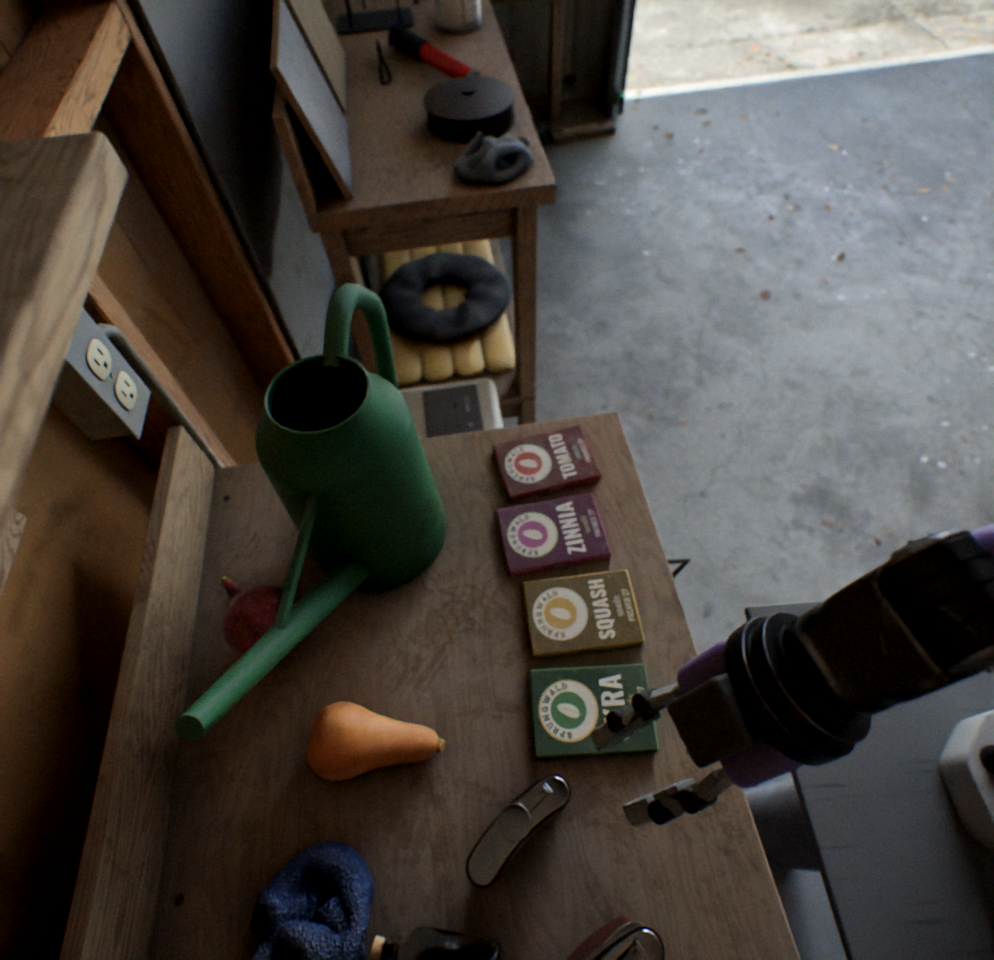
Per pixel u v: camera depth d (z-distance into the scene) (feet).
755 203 8.059
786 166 8.511
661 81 10.053
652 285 7.233
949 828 1.854
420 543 2.055
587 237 7.802
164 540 2.000
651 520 2.277
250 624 1.885
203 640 2.094
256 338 3.951
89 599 2.135
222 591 2.193
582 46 9.179
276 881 1.620
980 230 7.536
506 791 1.794
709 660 0.966
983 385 6.168
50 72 2.090
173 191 3.077
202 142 3.027
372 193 3.453
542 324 6.941
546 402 6.295
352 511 1.727
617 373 6.475
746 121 9.230
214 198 3.171
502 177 3.407
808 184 8.248
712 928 1.592
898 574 0.760
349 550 1.901
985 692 2.066
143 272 2.876
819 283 7.130
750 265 7.362
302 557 1.577
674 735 1.858
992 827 1.742
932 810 1.882
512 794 1.788
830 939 3.738
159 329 2.951
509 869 1.684
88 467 2.241
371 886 1.648
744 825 1.717
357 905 1.564
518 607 2.111
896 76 9.772
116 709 1.685
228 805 1.805
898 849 1.830
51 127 1.884
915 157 8.486
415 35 4.272
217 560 2.264
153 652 1.836
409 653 2.038
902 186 8.123
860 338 6.609
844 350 6.521
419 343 5.392
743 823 1.720
